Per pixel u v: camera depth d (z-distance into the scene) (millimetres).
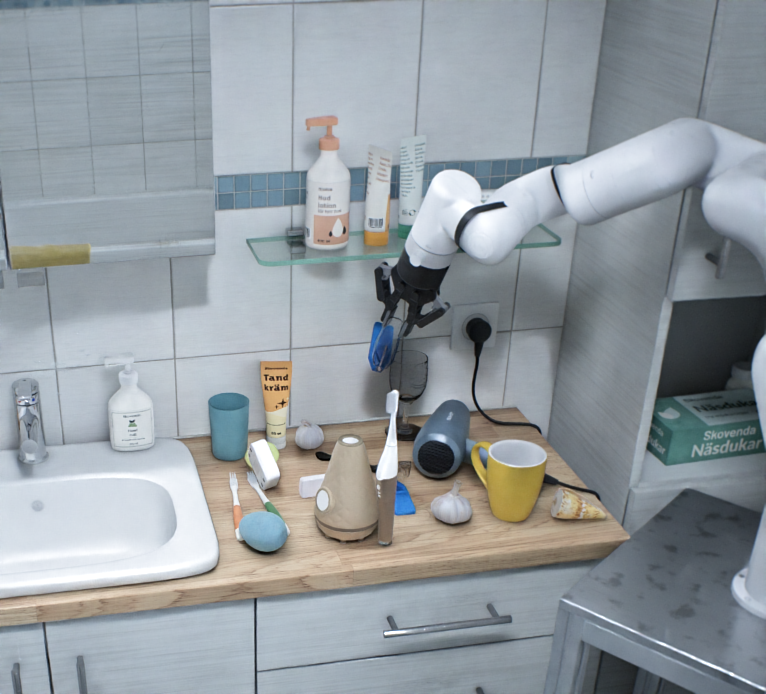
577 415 1982
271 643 1692
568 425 2023
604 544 1681
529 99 1789
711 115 1502
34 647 1626
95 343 1883
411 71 1738
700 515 1696
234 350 1930
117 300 1851
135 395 1867
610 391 1851
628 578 1559
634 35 1656
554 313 1991
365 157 1795
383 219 1754
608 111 1759
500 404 2069
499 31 1727
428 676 1777
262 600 1649
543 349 2025
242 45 1679
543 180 1566
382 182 1724
